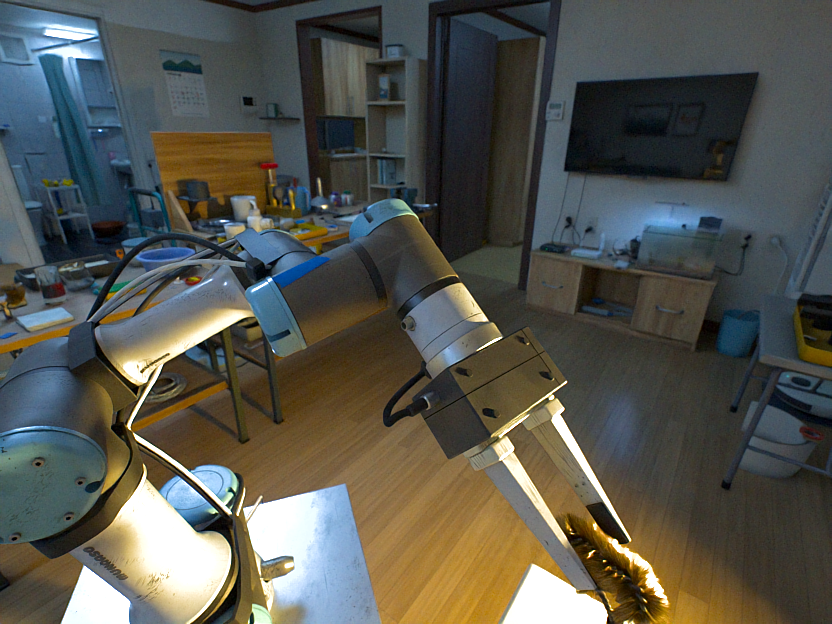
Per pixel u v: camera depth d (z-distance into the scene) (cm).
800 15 224.5
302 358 251.6
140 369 38.5
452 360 32.9
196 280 152.6
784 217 252.0
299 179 480.5
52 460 26.9
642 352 264.0
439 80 354.5
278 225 195.1
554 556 30.9
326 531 69.8
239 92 447.6
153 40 377.3
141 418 153.9
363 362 248.2
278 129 474.7
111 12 350.4
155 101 389.2
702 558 138.0
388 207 36.6
